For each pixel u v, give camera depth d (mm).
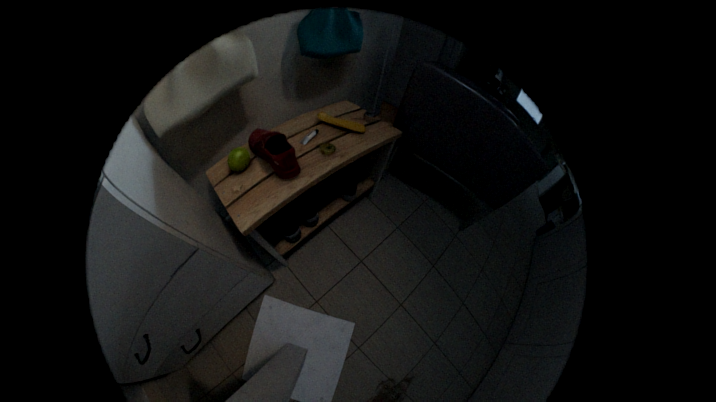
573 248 334
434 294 801
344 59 344
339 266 811
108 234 69
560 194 721
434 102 392
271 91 344
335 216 878
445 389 667
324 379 662
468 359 712
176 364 480
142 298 181
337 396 654
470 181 593
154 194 163
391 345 728
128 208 91
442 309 782
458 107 350
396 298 786
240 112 343
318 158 423
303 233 688
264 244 491
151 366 298
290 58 260
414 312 773
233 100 292
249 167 408
